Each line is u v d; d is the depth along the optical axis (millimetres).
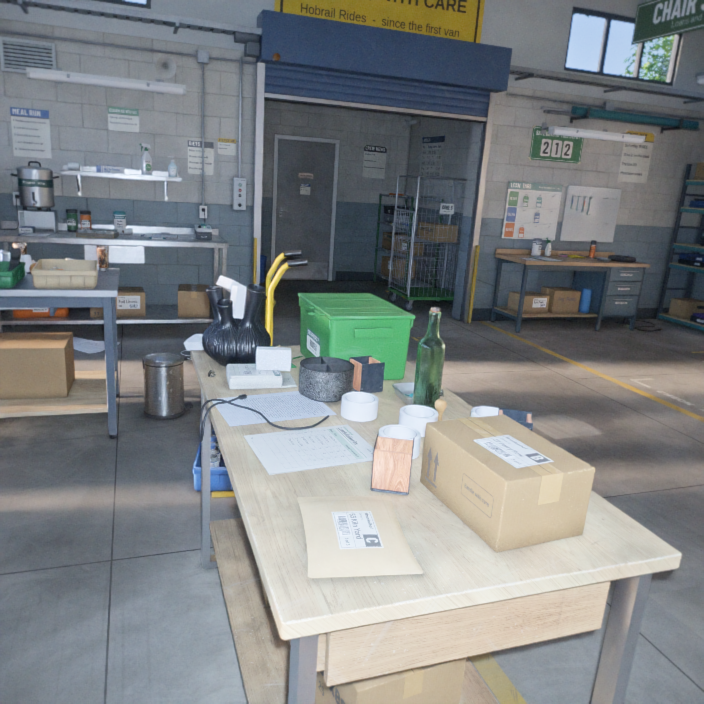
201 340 2182
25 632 2044
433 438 1281
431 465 1294
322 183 9159
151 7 5505
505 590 1016
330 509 1167
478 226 6956
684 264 7886
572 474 1120
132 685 1864
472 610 1087
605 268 7064
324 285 9151
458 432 1262
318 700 1533
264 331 2092
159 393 3805
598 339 6850
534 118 6915
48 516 2721
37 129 5411
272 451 1443
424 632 1065
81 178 5628
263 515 1171
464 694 1658
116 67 5476
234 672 1938
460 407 1822
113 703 1797
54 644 2002
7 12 5181
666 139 7561
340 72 5985
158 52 5549
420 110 6381
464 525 1184
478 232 6977
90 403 3538
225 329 1997
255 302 1979
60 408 3437
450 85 6309
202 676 1915
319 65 5734
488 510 1114
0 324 5133
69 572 2358
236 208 6070
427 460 1308
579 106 7055
